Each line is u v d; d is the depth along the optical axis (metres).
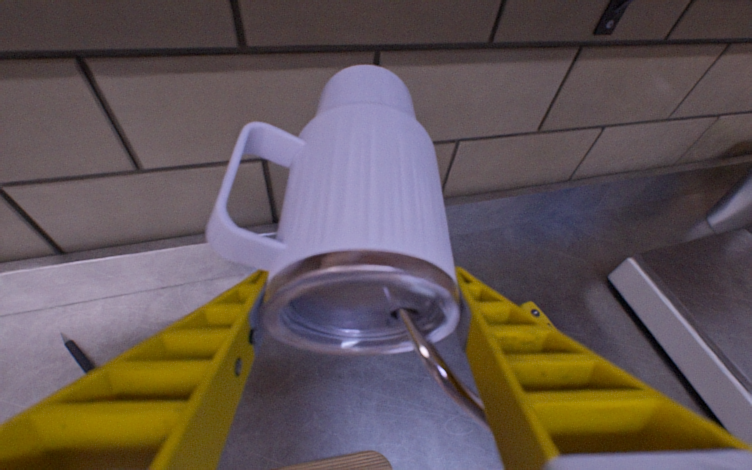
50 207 0.368
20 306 0.433
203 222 0.444
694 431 0.070
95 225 0.401
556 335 0.095
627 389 0.080
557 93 0.456
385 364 0.452
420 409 0.423
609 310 0.541
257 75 0.326
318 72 0.340
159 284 0.476
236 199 0.431
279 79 0.334
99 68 0.286
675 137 0.604
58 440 0.070
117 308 0.459
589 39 0.401
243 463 0.371
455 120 0.435
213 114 0.342
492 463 0.395
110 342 0.432
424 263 0.095
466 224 0.582
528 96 0.440
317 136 0.125
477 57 0.377
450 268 0.106
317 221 0.100
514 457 0.075
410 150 0.122
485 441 0.409
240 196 0.429
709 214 0.696
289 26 0.303
